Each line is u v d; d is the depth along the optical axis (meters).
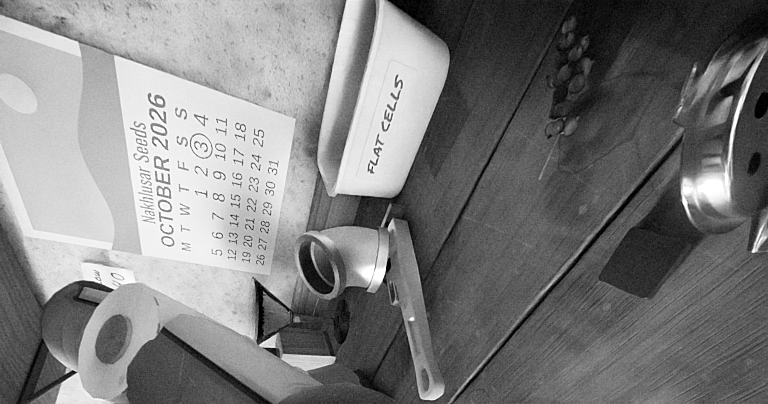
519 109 0.260
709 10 0.160
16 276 0.508
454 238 0.330
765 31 0.105
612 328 0.200
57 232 0.496
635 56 0.188
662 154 0.178
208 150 0.459
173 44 0.379
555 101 0.216
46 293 0.567
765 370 0.144
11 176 0.434
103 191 0.469
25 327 0.532
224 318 0.688
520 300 0.259
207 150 0.459
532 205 0.249
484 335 0.294
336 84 0.405
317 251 0.413
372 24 0.368
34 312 0.559
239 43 0.390
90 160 0.440
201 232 0.542
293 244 0.596
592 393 0.210
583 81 0.205
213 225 0.537
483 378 0.295
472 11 0.306
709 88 0.110
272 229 0.563
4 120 0.393
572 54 0.207
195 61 0.393
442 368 0.349
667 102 0.175
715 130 0.110
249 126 0.449
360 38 0.376
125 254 0.546
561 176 0.228
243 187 0.504
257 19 0.378
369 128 0.351
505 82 0.272
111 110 0.407
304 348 0.642
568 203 0.224
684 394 0.169
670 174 0.174
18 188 0.446
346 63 0.391
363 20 0.365
